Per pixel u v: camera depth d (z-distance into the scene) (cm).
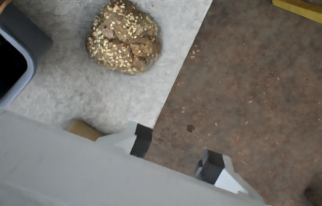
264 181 163.3
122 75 54.5
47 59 54.1
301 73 140.2
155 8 49.9
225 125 152.1
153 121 57.6
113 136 15.0
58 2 50.3
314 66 138.7
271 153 156.7
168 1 49.3
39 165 10.3
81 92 56.1
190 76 143.6
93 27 49.2
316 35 133.5
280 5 117.3
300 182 162.3
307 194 161.6
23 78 41.5
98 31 48.4
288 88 143.2
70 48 53.1
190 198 11.7
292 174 160.7
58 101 57.1
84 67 54.3
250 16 132.0
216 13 132.3
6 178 9.3
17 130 11.4
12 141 10.8
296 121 149.3
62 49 53.3
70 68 54.5
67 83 55.6
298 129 150.8
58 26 51.8
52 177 10.1
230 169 16.7
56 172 10.3
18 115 12.3
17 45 39.0
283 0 113.3
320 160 156.7
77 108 57.4
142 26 48.6
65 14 51.0
